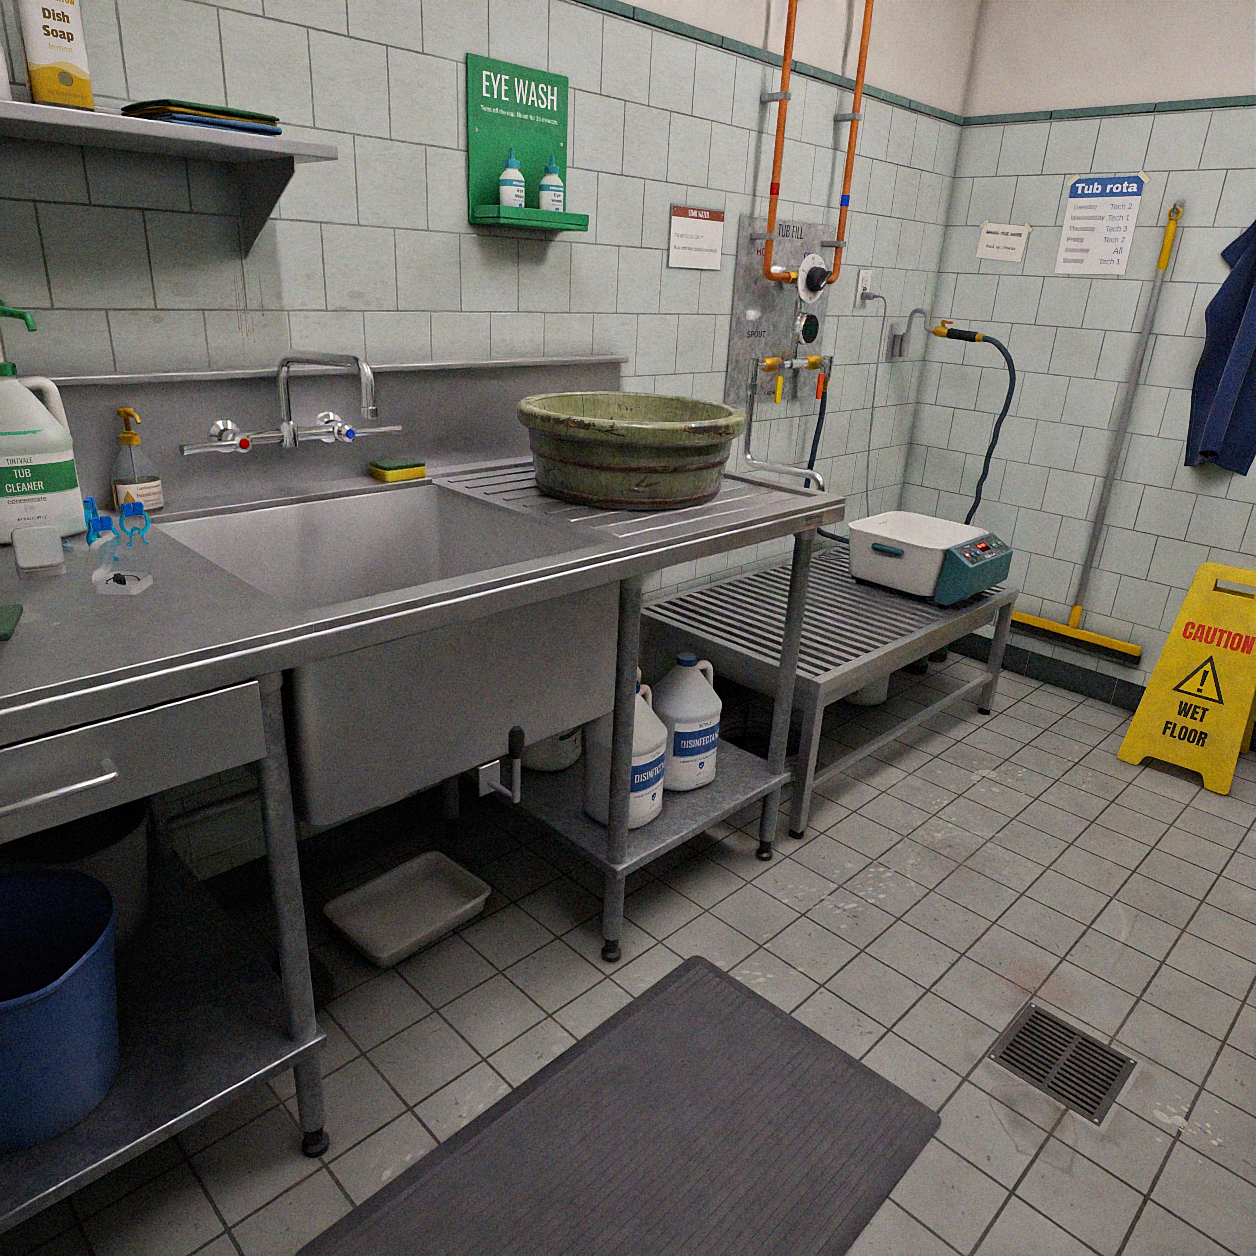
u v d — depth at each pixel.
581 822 1.868
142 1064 1.259
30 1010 1.047
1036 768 2.662
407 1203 1.332
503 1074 1.561
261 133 1.329
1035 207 2.917
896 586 2.676
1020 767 2.663
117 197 1.395
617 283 2.162
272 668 1.049
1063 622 3.160
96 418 1.445
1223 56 2.491
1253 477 2.663
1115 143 2.717
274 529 1.627
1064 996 1.798
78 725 0.923
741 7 2.187
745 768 2.107
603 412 1.986
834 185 2.633
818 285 2.492
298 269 1.623
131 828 1.539
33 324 1.172
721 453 1.728
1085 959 1.901
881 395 3.165
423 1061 1.578
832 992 1.779
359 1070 1.554
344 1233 1.287
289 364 1.568
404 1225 1.302
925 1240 1.321
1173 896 2.117
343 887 2.007
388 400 1.802
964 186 3.060
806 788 2.209
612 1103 1.513
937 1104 1.545
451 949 1.841
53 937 1.269
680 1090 1.544
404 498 1.799
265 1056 1.282
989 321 3.105
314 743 1.169
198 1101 1.208
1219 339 2.619
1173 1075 1.625
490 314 1.937
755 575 2.854
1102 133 2.735
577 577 1.360
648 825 1.870
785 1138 1.466
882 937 1.937
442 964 1.800
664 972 1.809
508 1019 1.676
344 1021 1.653
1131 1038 1.702
